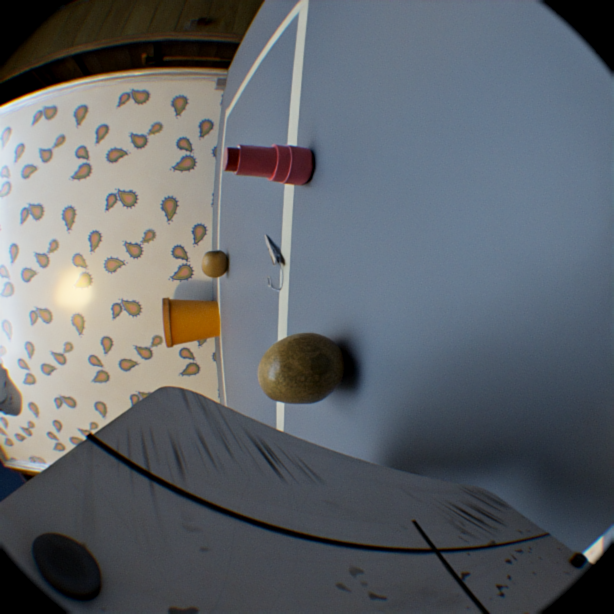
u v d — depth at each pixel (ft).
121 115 1.631
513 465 0.210
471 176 0.250
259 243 0.993
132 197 1.932
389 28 0.284
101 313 2.075
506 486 0.211
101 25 1.434
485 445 0.250
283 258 0.782
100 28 1.459
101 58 2.923
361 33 0.346
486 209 0.242
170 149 1.938
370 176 0.412
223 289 1.844
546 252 0.186
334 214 0.523
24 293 1.649
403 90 0.308
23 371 1.766
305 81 0.572
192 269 2.340
